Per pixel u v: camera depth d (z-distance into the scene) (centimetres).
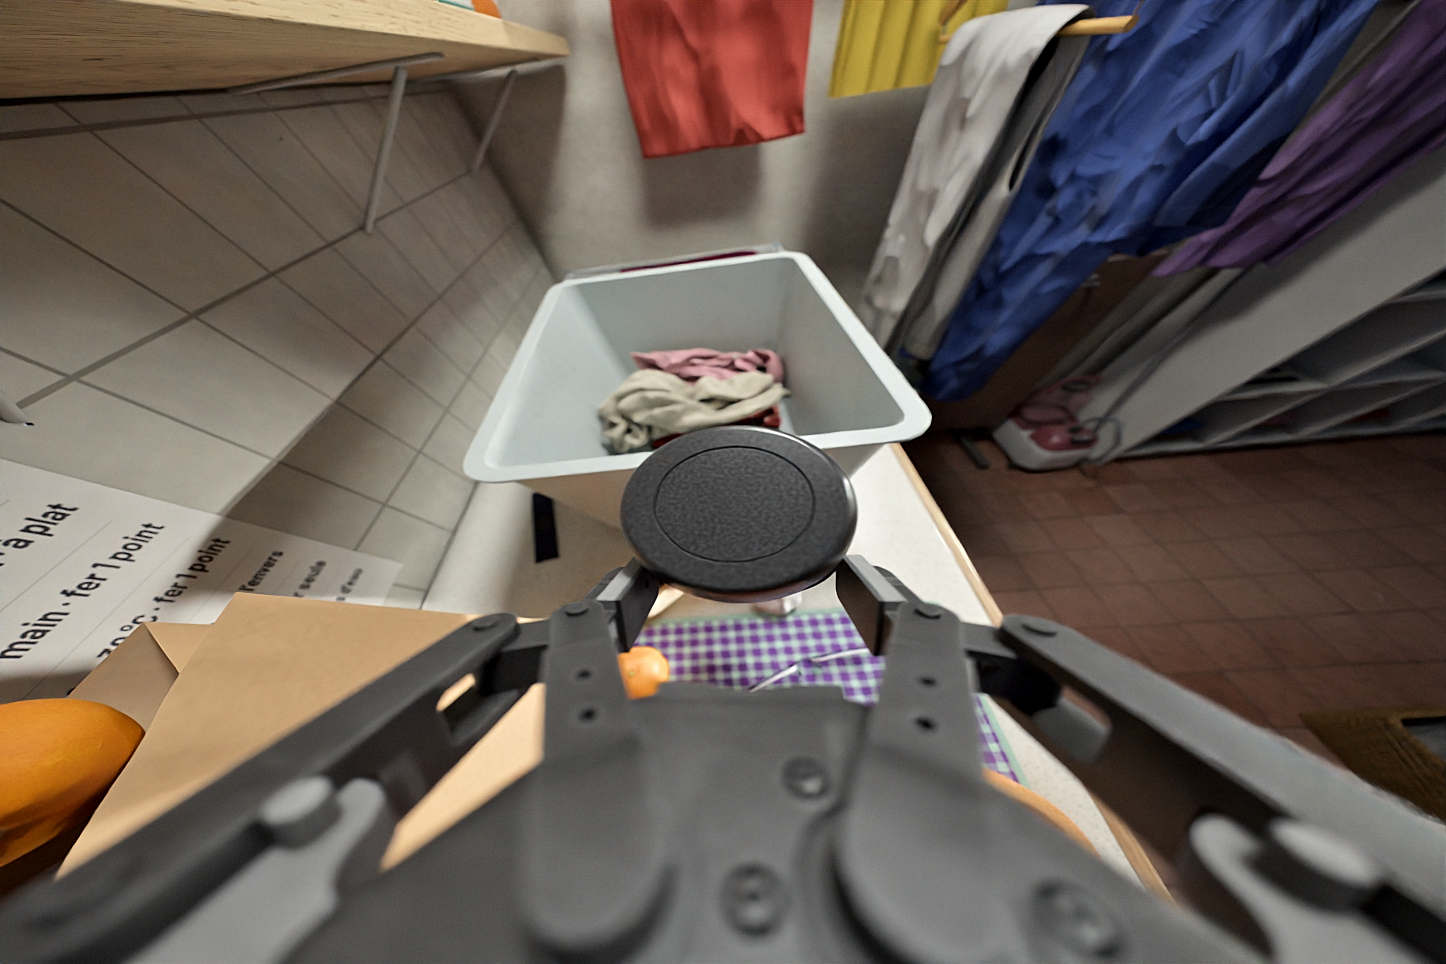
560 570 44.3
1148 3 36.0
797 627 36.7
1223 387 105.0
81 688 13.5
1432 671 93.4
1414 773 74.2
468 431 55.5
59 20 11.4
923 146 51.8
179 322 27.0
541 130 69.7
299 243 36.0
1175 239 42.0
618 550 45.2
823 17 59.1
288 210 35.5
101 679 13.9
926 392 79.7
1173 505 130.9
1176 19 34.4
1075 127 45.0
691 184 78.9
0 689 18.7
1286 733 88.7
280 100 36.2
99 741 10.8
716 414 49.3
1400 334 93.6
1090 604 112.3
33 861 11.5
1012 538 129.1
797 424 53.1
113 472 23.2
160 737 12.0
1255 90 30.6
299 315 35.0
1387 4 60.9
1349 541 116.4
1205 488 133.8
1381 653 96.8
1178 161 35.0
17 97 21.8
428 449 47.7
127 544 23.2
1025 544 127.1
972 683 5.0
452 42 27.9
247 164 32.7
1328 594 107.2
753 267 50.1
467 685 23.4
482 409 59.5
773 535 9.2
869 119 70.7
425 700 5.8
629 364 62.7
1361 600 105.3
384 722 5.2
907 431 25.1
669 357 56.4
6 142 21.2
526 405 35.2
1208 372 107.7
